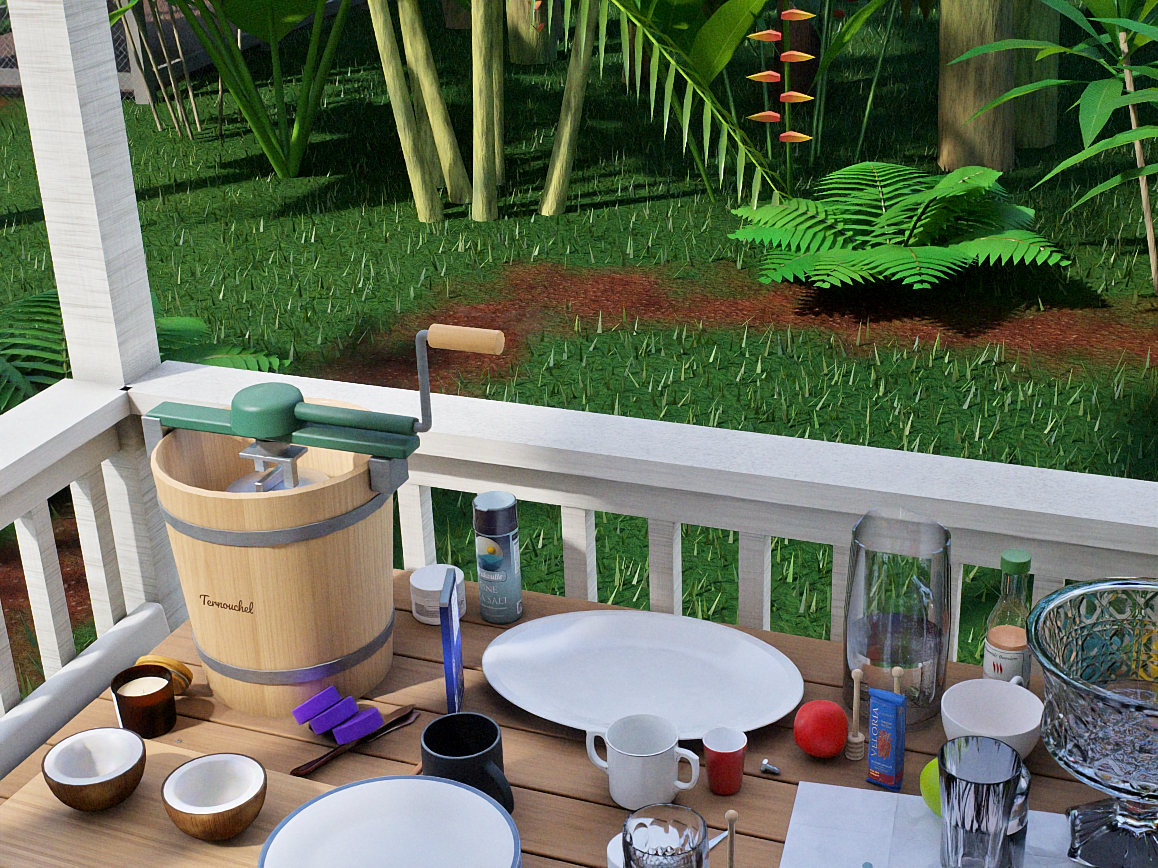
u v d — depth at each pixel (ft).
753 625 7.088
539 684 6.415
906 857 5.425
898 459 6.707
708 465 6.720
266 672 6.209
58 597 7.619
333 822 5.330
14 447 7.140
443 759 5.538
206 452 6.545
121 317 7.662
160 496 6.121
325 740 6.166
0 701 7.340
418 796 5.423
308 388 7.639
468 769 5.546
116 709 6.197
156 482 6.115
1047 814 5.605
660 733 5.809
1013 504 6.303
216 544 5.971
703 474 6.718
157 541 8.148
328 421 6.077
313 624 6.147
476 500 6.747
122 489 8.016
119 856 5.489
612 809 5.720
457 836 5.268
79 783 5.560
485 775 5.586
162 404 6.416
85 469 7.682
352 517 6.043
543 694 6.340
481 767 5.560
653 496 7.008
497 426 7.159
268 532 5.906
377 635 6.409
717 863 5.436
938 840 5.499
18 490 7.257
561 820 5.674
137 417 7.871
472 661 6.637
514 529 6.748
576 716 6.164
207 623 6.225
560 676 6.465
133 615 8.077
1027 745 5.727
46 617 7.605
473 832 5.262
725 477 6.686
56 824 5.660
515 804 5.766
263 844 5.520
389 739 6.157
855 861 5.416
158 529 8.144
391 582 6.493
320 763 5.975
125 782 5.618
